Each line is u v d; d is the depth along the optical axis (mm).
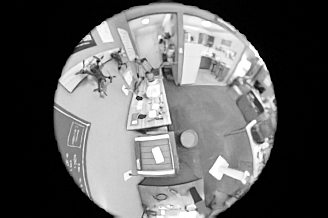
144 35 1274
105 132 288
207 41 1302
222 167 665
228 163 727
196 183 320
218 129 1179
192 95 1751
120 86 503
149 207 189
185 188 310
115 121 410
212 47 1527
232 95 1471
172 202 231
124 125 524
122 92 541
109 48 225
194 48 893
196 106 1552
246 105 965
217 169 742
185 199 236
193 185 314
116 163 287
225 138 1037
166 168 404
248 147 671
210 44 1491
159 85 783
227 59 1203
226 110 1377
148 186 346
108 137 304
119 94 491
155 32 1226
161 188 333
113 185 157
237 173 282
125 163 375
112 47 253
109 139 308
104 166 185
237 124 1106
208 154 971
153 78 731
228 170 483
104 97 307
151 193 302
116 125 414
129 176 335
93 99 214
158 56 2434
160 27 1019
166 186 344
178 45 852
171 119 1456
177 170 499
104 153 229
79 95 116
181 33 575
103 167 175
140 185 349
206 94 1732
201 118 1378
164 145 503
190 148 1103
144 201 237
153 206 201
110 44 211
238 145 840
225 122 1221
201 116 1402
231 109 1363
